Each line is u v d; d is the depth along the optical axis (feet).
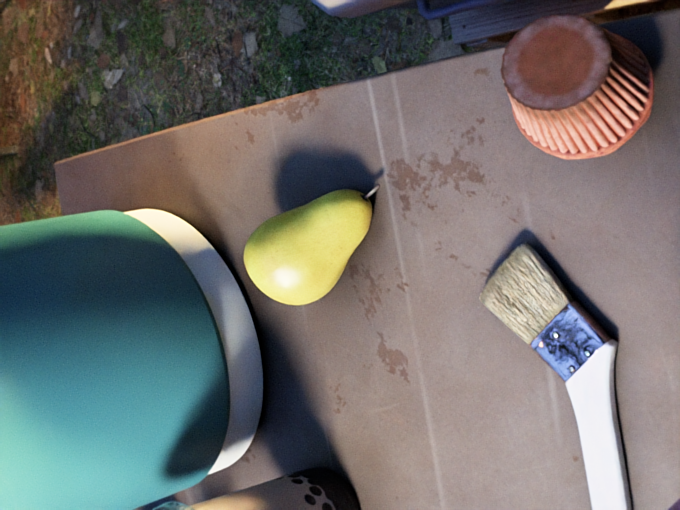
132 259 2.092
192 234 2.298
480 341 1.779
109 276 2.016
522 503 1.778
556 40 1.301
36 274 1.914
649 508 1.568
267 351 2.247
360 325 2.003
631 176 1.484
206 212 2.311
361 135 1.893
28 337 1.799
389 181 1.865
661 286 1.483
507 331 1.729
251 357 2.215
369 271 1.953
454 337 1.824
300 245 1.837
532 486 1.752
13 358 1.756
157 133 2.403
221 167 2.235
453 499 1.908
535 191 1.626
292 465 2.270
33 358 1.786
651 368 1.523
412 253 1.859
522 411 1.738
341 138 1.934
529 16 4.230
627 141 1.476
